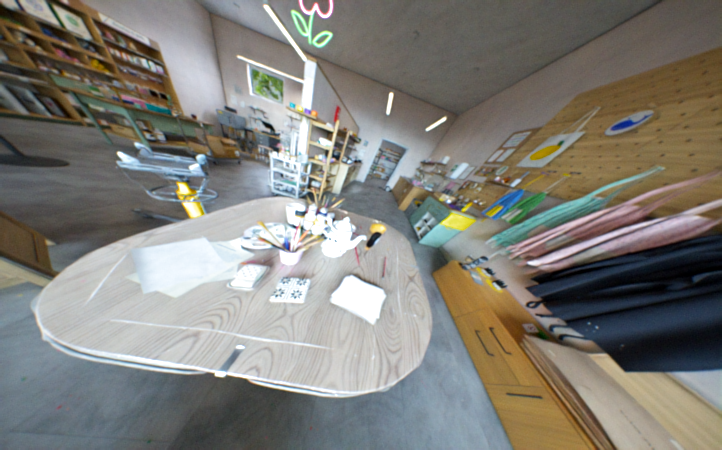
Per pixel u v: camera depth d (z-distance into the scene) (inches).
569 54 73.43
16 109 82.91
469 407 31.79
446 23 79.63
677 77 38.82
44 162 57.69
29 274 26.44
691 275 26.66
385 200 179.32
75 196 49.05
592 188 44.31
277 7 107.92
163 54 127.66
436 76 123.24
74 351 9.99
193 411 21.86
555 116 64.64
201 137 179.66
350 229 21.11
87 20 90.82
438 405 30.57
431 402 30.66
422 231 104.75
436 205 96.68
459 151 134.86
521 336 36.38
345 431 24.33
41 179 51.00
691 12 42.48
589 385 25.14
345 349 13.66
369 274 23.30
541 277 44.26
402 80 145.27
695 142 32.65
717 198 28.19
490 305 43.29
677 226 29.31
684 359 24.23
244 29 146.53
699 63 36.77
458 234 89.52
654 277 29.03
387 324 16.98
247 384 25.55
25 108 89.66
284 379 10.89
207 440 20.30
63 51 92.29
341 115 115.83
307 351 12.71
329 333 14.41
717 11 38.42
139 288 13.04
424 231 104.58
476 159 105.92
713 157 30.18
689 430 22.96
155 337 10.80
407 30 91.27
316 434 23.27
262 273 17.38
